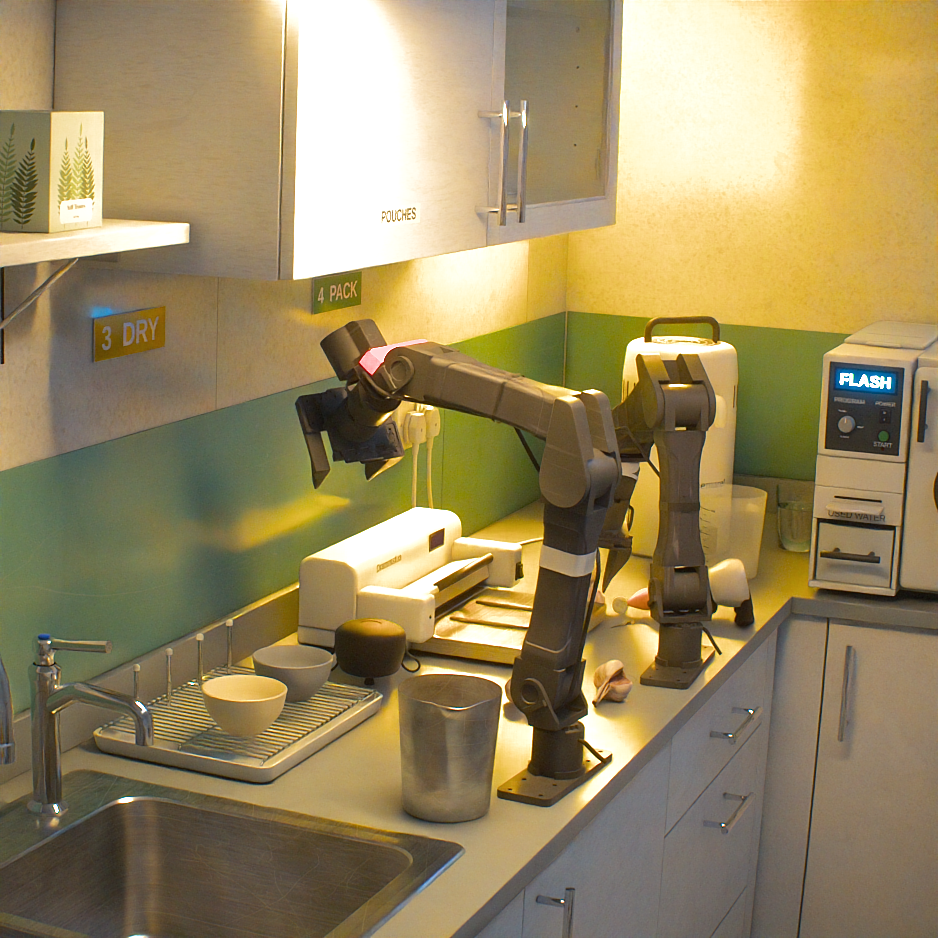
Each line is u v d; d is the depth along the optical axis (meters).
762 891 3.330
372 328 2.425
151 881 2.228
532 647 2.304
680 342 3.486
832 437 3.180
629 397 2.957
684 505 2.780
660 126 3.882
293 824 2.159
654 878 2.660
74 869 2.126
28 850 2.047
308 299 2.924
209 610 2.712
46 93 2.246
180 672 2.623
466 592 3.075
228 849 2.190
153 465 2.540
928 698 3.173
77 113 2.027
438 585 2.903
